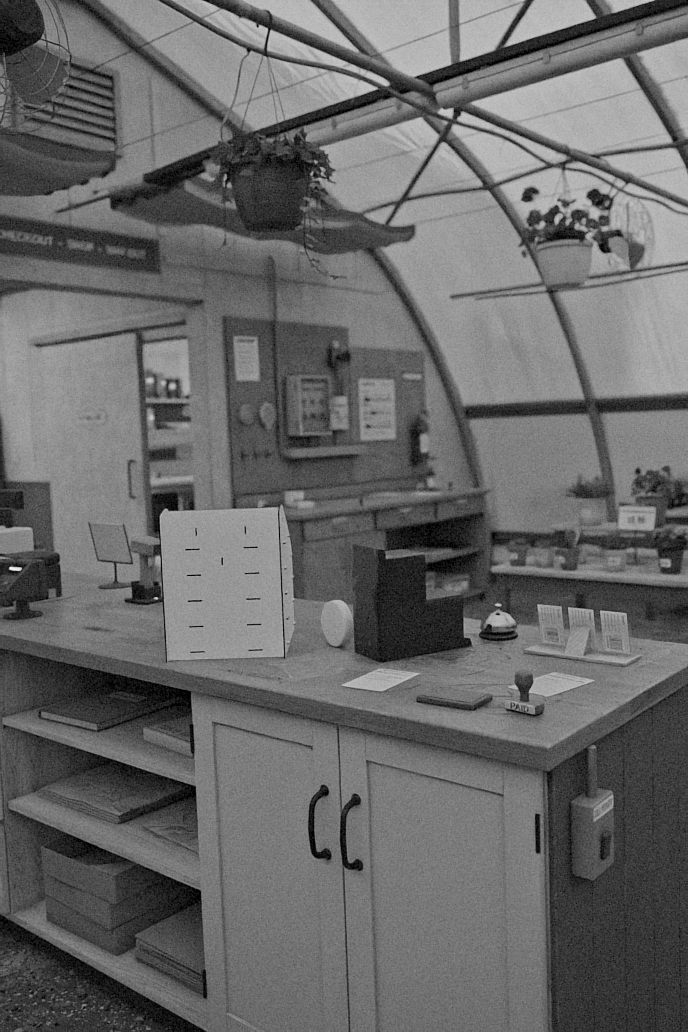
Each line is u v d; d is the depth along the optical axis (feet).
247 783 6.104
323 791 5.593
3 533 9.435
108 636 7.417
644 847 5.611
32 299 26.426
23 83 7.209
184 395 39.908
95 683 8.918
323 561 19.263
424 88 11.032
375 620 6.268
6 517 9.694
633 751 5.449
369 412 23.157
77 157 14.070
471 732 4.794
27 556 9.041
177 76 18.256
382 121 11.702
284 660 6.419
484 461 26.833
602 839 4.834
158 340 23.259
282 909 5.995
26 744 8.374
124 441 23.966
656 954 5.800
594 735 4.907
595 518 15.418
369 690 5.601
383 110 11.630
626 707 5.212
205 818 6.368
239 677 6.014
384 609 6.228
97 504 24.946
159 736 7.270
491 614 6.848
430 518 22.162
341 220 18.909
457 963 5.134
